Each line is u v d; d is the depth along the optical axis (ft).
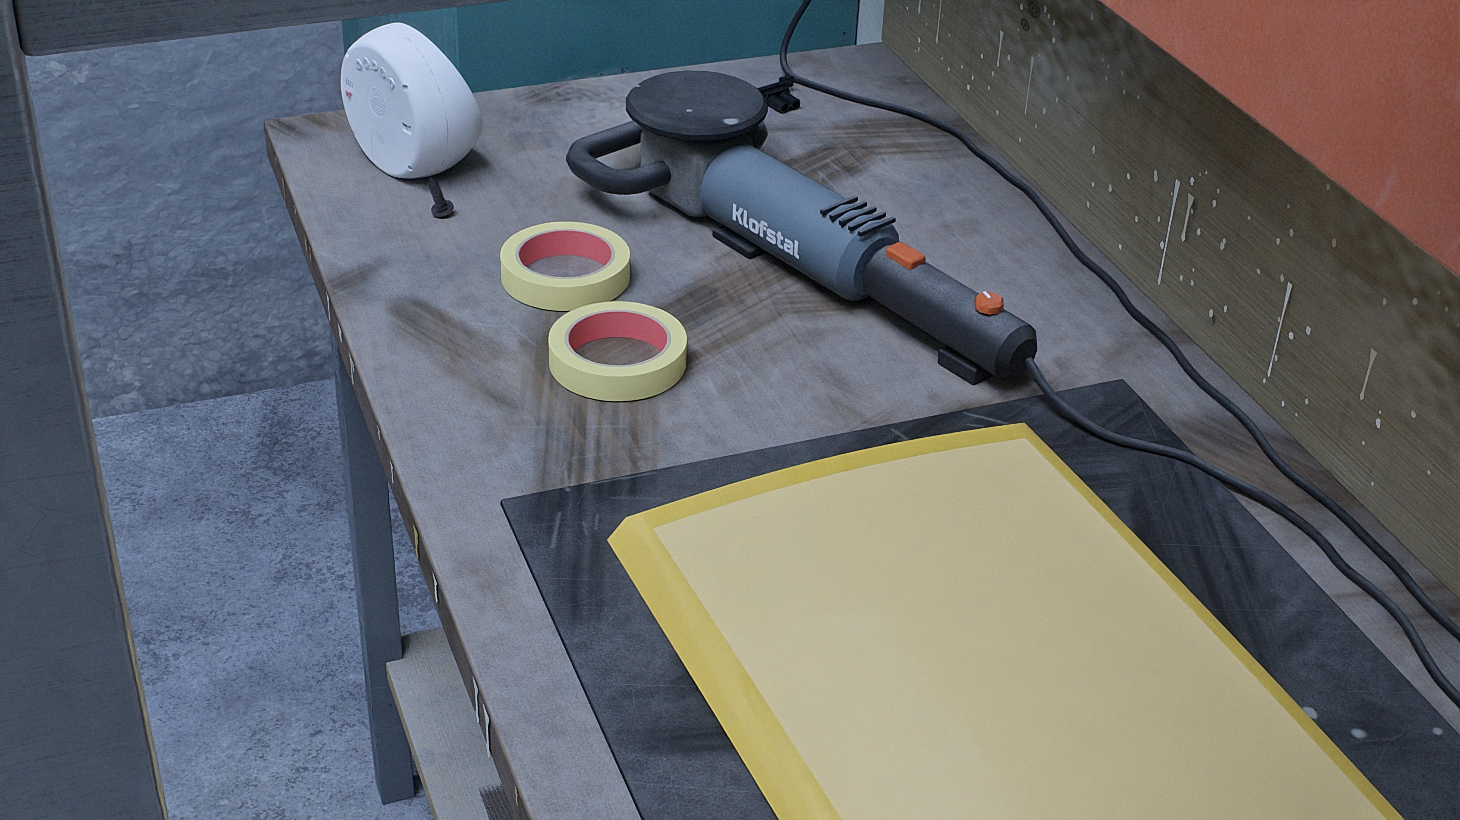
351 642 8.177
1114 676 3.765
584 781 3.640
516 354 4.855
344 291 5.076
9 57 0.789
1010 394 4.788
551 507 4.307
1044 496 4.282
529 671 3.888
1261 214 4.635
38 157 0.821
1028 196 5.662
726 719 3.724
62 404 0.888
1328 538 4.349
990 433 4.490
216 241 9.162
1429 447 4.187
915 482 4.281
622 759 3.665
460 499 4.351
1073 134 5.430
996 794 3.491
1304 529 4.352
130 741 1.014
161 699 7.842
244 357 9.572
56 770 1.006
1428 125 1.425
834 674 3.756
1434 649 4.042
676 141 5.366
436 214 5.408
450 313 5.005
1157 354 4.968
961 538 4.112
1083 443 4.590
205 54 8.624
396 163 5.548
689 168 5.323
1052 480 4.344
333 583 8.493
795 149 5.856
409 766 7.347
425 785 6.542
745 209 5.197
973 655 3.794
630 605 4.039
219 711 7.799
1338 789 3.561
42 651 0.961
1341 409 4.467
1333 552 4.271
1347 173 1.527
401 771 7.346
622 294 5.115
